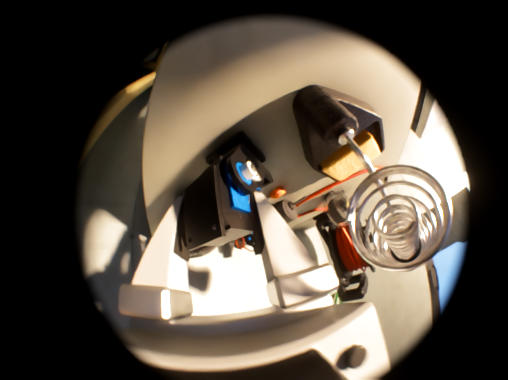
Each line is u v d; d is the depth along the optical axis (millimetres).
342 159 109
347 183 227
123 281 123
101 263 100
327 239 419
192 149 76
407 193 432
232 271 312
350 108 58
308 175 161
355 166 127
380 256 63
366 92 57
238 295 287
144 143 52
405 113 71
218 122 65
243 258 355
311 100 54
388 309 415
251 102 59
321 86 54
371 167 51
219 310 234
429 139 302
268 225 57
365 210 602
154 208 116
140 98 253
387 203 69
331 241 378
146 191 88
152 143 56
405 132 102
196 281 236
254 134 83
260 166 88
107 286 93
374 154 110
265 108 66
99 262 98
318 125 57
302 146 108
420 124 92
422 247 59
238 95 53
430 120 71
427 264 321
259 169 82
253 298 310
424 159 345
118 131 180
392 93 52
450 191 258
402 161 441
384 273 485
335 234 408
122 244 149
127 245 157
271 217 60
